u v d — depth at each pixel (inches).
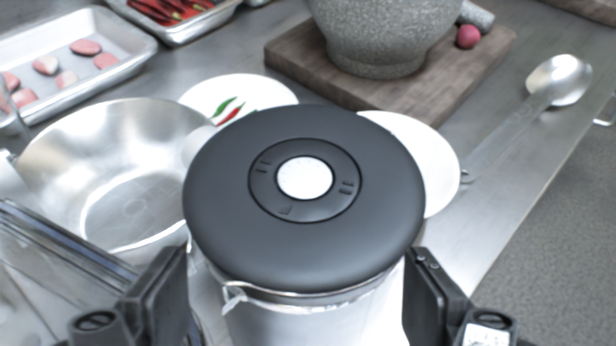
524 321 47.75
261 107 20.94
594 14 26.91
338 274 7.84
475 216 17.03
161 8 24.42
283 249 8.14
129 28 23.19
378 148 9.95
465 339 3.87
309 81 21.70
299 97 21.74
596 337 46.70
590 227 56.23
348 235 8.37
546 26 26.67
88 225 16.28
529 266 52.30
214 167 9.48
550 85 22.25
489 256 15.84
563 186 60.79
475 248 16.06
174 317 5.29
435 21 17.85
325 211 8.75
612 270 52.11
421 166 17.40
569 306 48.99
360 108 20.28
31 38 23.08
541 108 20.72
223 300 10.33
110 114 16.75
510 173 18.56
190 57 23.89
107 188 17.42
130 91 21.85
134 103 16.81
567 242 54.65
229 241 8.24
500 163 18.94
